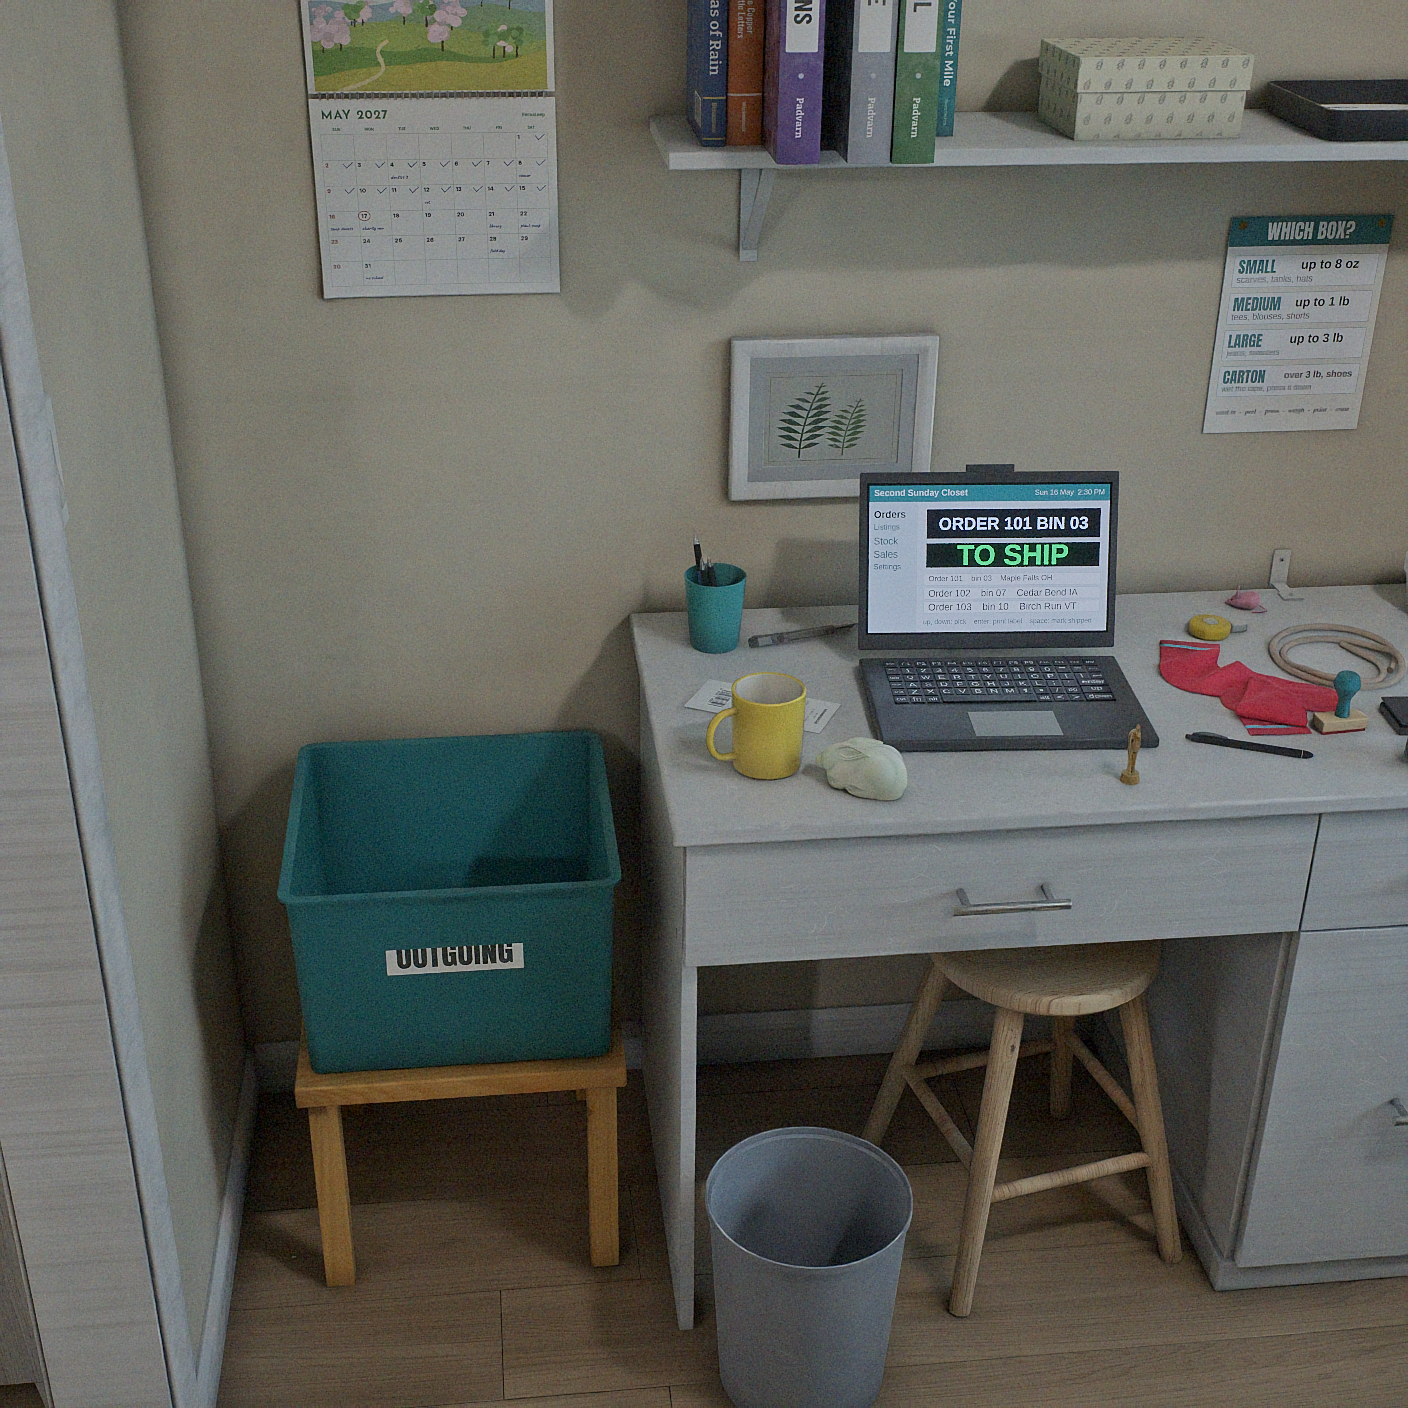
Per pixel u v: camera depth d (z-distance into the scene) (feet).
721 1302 7.282
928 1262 8.192
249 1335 7.782
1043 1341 7.797
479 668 8.296
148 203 7.238
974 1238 7.808
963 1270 7.851
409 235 7.389
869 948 6.970
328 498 7.860
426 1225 8.361
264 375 7.593
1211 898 7.047
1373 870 7.075
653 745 7.233
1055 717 7.259
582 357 7.711
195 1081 7.554
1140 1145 8.883
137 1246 6.377
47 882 5.701
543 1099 9.136
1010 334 7.878
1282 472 8.313
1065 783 6.915
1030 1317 7.914
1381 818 6.970
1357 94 7.521
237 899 8.689
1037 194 7.621
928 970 8.134
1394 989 7.349
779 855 6.739
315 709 8.295
